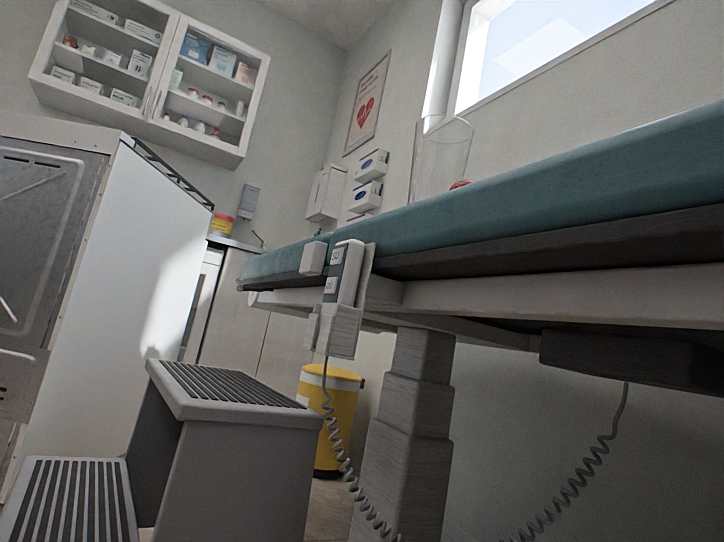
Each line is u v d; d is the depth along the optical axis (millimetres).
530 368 1142
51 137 1148
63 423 1118
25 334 1048
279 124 3053
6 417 1008
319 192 2692
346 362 2059
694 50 978
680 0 1040
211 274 2222
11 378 1021
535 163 367
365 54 2993
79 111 2394
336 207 2647
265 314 2313
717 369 365
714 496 745
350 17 3020
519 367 1174
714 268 278
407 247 513
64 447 1138
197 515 548
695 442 789
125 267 1258
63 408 1108
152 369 799
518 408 1142
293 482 619
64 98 2265
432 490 836
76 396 1149
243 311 2259
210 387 681
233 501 573
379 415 943
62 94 2222
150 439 882
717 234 243
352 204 2292
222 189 2829
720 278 274
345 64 3350
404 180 2023
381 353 1806
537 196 351
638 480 853
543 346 472
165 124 2394
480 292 461
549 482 1014
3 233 1097
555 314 375
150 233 1352
